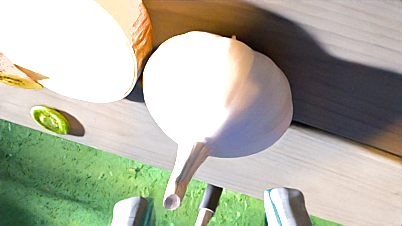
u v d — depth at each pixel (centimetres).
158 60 24.8
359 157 37.6
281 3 25.5
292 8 25.7
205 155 26.7
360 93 30.9
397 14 24.5
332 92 31.5
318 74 30.2
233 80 23.9
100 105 38.6
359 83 30.1
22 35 27.3
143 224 13.3
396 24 25.1
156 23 28.8
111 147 44.8
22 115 42.8
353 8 24.8
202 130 25.4
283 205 14.3
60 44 27.5
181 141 26.4
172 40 25.3
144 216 13.7
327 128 35.1
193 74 23.8
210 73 23.7
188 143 26.0
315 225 214.2
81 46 27.3
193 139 26.0
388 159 37.2
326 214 47.7
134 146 43.7
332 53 28.2
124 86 30.2
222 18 27.4
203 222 140.5
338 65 29.1
